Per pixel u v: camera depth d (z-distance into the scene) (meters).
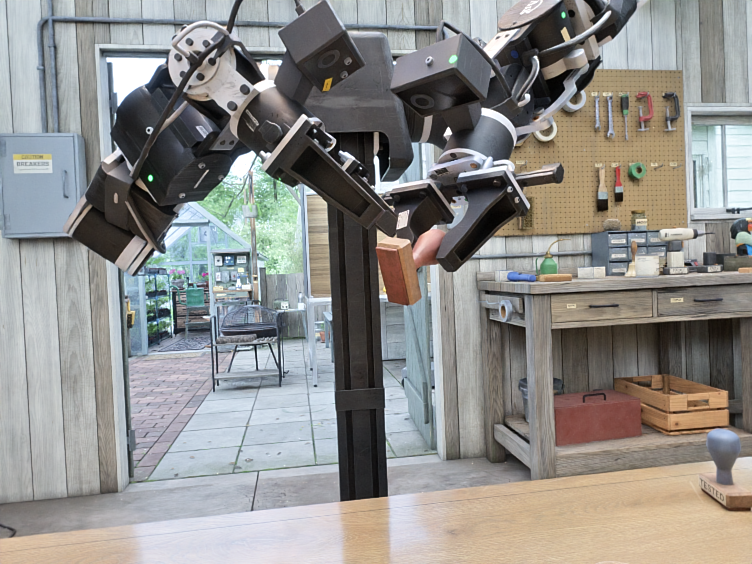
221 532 0.487
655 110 2.786
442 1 2.636
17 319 2.368
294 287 7.828
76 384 2.408
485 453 2.699
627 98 2.716
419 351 2.979
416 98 0.442
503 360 2.707
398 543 0.454
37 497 2.390
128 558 0.448
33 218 2.291
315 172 0.380
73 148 2.312
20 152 2.280
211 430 3.369
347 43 0.417
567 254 2.731
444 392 2.663
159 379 5.154
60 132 2.385
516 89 0.477
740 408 2.844
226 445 3.055
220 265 6.993
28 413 2.381
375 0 2.586
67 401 2.404
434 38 2.632
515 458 2.652
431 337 5.718
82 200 0.520
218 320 7.037
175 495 2.379
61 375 2.400
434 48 0.419
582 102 2.659
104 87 2.452
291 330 7.829
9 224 2.275
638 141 2.774
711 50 2.857
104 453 2.430
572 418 2.204
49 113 2.377
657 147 2.791
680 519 0.475
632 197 2.773
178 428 3.446
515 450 2.343
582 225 2.734
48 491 2.397
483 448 2.697
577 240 2.758
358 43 0.637
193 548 0.460
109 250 0.547
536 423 2.079
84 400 2.414
